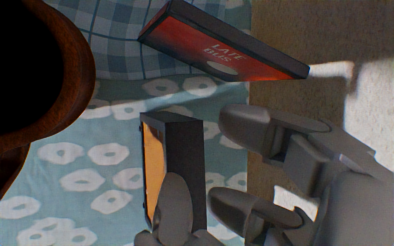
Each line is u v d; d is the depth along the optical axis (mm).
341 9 367
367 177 112
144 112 407
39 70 356
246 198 193
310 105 418
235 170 462
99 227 402
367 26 334
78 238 395
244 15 448
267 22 513
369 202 101
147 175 396
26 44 349
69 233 391
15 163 290
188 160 287
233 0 440
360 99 343
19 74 350
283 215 181
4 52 343
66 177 385
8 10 281
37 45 353
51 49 358
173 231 120
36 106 359
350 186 108
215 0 429
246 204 188
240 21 446
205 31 255
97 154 395
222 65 349
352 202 101
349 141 145
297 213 187
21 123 323
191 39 293
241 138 172
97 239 403
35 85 356
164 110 419
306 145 144
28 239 376
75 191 390
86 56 277
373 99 328
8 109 343
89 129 389
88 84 289
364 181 110
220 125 182
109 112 396
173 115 346
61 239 388
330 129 159
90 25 381
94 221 400
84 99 296
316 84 406
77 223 393
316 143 143
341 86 368
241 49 266
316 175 136
